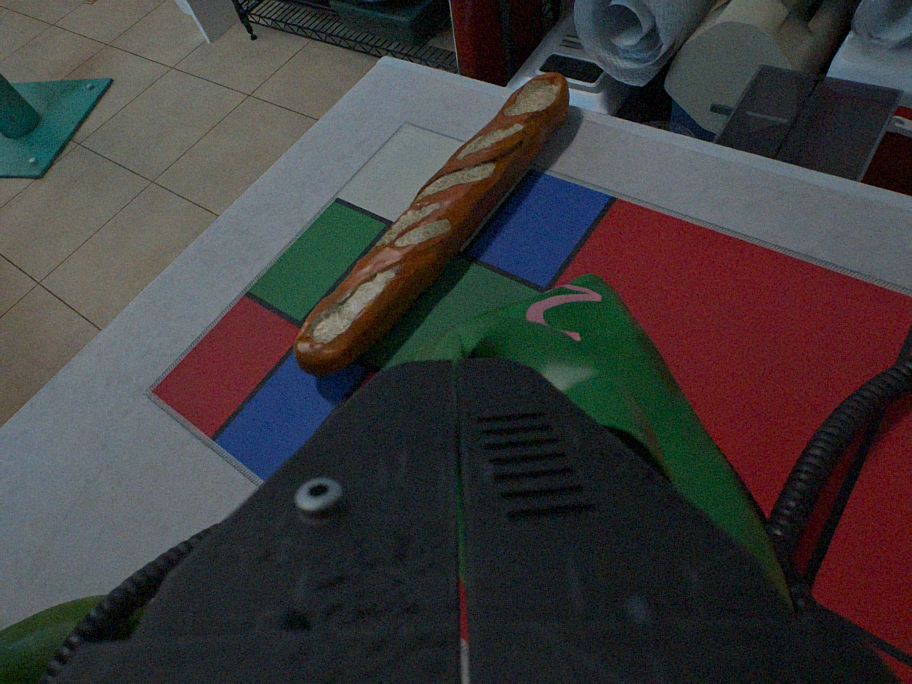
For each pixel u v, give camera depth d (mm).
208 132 1643
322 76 1678
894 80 849
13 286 1462
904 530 227
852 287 284
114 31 2070
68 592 283
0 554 301
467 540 72
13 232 1577
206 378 331
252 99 1686
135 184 1583
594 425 97
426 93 431
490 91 416
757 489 245
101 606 210
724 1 1014
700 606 63
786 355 273
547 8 1594
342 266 355
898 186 967
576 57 1163
